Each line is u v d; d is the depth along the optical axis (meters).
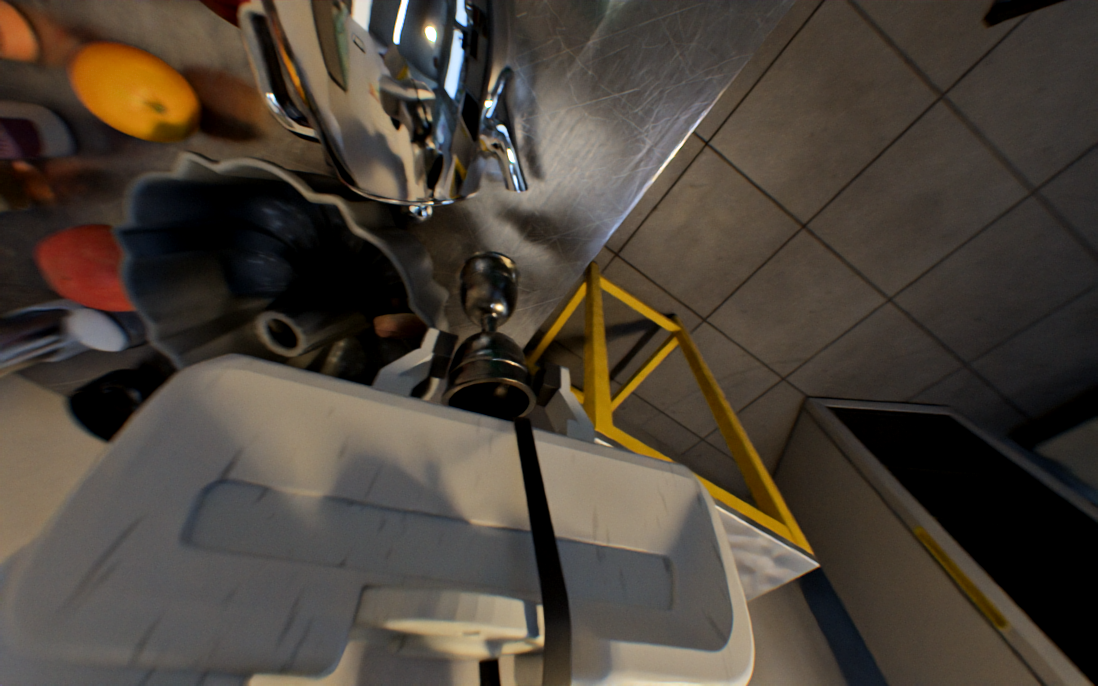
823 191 0.996
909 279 1.073
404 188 0.209
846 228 1.032
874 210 1.002
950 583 0.770
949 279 1.059
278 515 0.090
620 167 0.277
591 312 0.772
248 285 0.350
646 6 0.232
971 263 1.032
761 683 0.872
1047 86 0.841
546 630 0.082
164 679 0.073
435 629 0.079
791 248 1.075
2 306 0.431
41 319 0.383
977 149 0.911
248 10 0.202
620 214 0.293
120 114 0.246
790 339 1.207
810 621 1.175
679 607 0.110
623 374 1.355
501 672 0.583
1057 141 0.884
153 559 0.075
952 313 1.102
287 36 0.159
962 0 0.794
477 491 0.111
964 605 0.741
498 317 0.200
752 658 0.102
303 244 0.335
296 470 0.097
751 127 0.950
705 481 0.482
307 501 0.095
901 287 1.086
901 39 0.835
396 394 0.125
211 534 0.083
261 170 0.233
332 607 0.080
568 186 0.288
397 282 0.337
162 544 0.077
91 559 0.072
